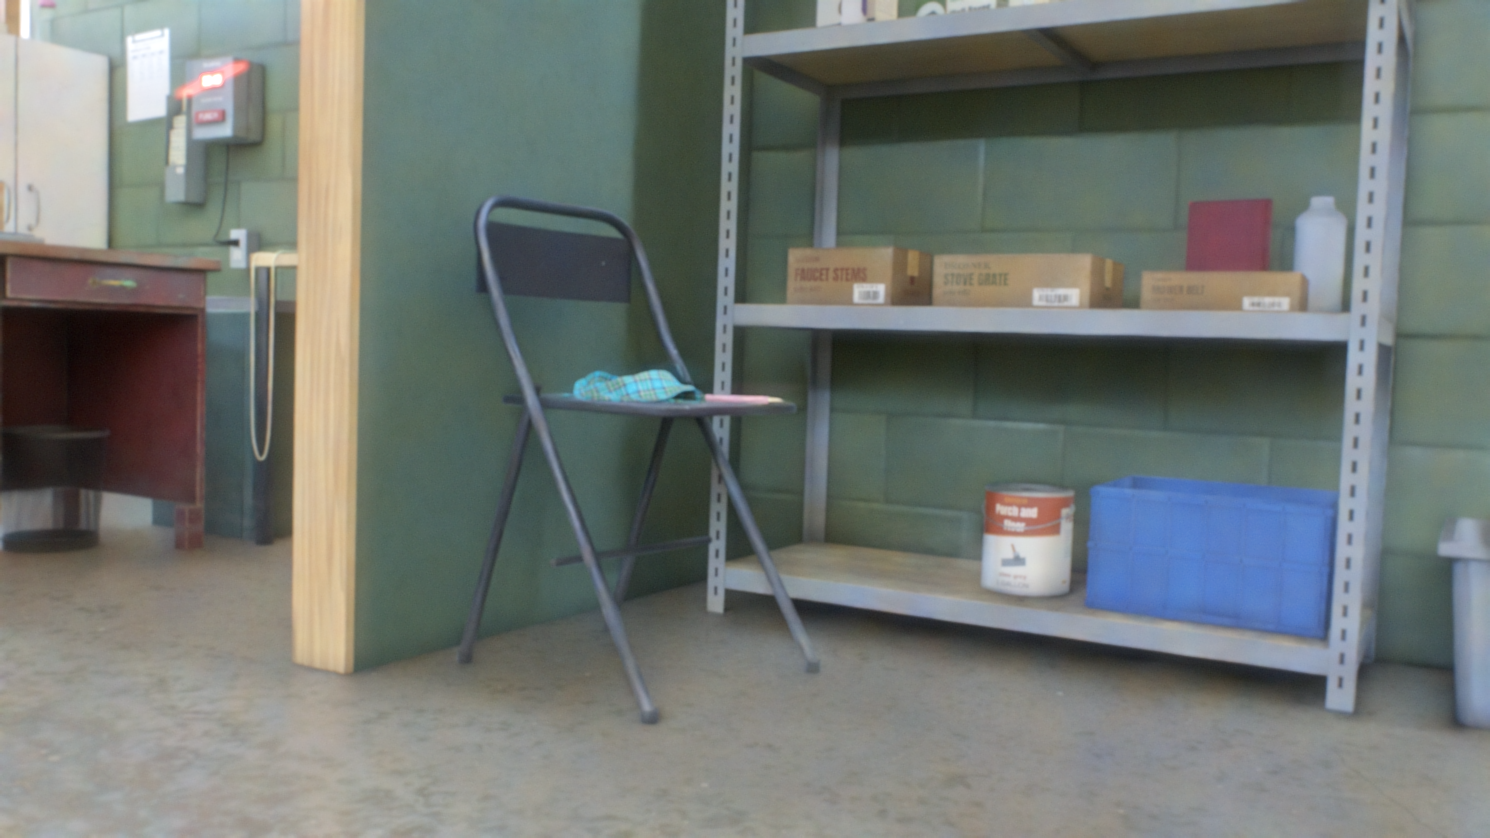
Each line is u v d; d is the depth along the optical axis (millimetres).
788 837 1413
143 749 1631
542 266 2206
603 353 2571
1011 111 2699
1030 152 2681
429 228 2131
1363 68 2355
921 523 2836
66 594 2559
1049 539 2371
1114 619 2180
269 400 3152
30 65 4037
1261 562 2115
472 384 2244
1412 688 2172
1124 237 2588
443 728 1765
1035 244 2682
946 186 2779
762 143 3009
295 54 3815
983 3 2460
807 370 2971
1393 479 2353
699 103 2821
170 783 1512
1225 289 2158
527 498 2392
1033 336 2682
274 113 3876
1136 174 2571
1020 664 2251
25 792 1465
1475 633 1919
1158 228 2556
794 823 1455
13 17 4361
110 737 1674
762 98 3005
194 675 1991
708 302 2903
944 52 2555
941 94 2777
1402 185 2291
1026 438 2706
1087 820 1496
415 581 2152
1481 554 1888
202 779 1530
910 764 1680
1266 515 2112
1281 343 2443
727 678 2087
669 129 2726
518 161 2314
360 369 2019
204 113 3844
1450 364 2298
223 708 1822
